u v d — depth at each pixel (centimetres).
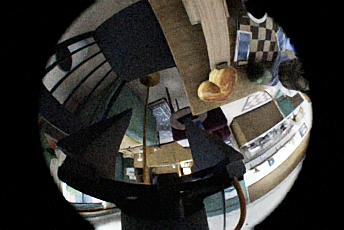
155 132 110.2
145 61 40.4
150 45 33.8
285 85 10.2
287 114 70.4
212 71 20.5
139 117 85.1
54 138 28.1
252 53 16.1
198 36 14.0
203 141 7.9
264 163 146.3
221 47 13.1
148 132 93.2
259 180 125.4
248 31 10.7
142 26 24.9
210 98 26.3
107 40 24.6
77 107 74.8
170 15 9.7
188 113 74.6
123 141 94.4
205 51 17.1
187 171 214.0
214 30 10.2
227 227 58.9
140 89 104.6
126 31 24.6
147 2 15.3
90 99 93.3
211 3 5.7
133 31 25.7
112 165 5.7
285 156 108.8
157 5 7.6
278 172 99.7
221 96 24.9
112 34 23.2
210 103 34.1
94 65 60.6
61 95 62.2
